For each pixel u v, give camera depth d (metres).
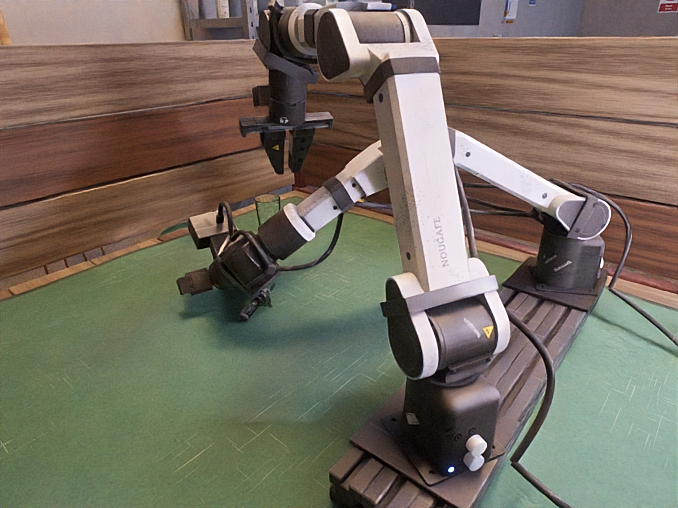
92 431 0.536
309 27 0.510
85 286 0.845
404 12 0.435
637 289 0.813
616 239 0.840
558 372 0.618
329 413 0.557
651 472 0.476
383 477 0.429
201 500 0.455
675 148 0.736
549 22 5.432
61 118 0.833
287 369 0.630
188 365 0.641
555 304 0.696
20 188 0.814
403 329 0.393
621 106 0.763
